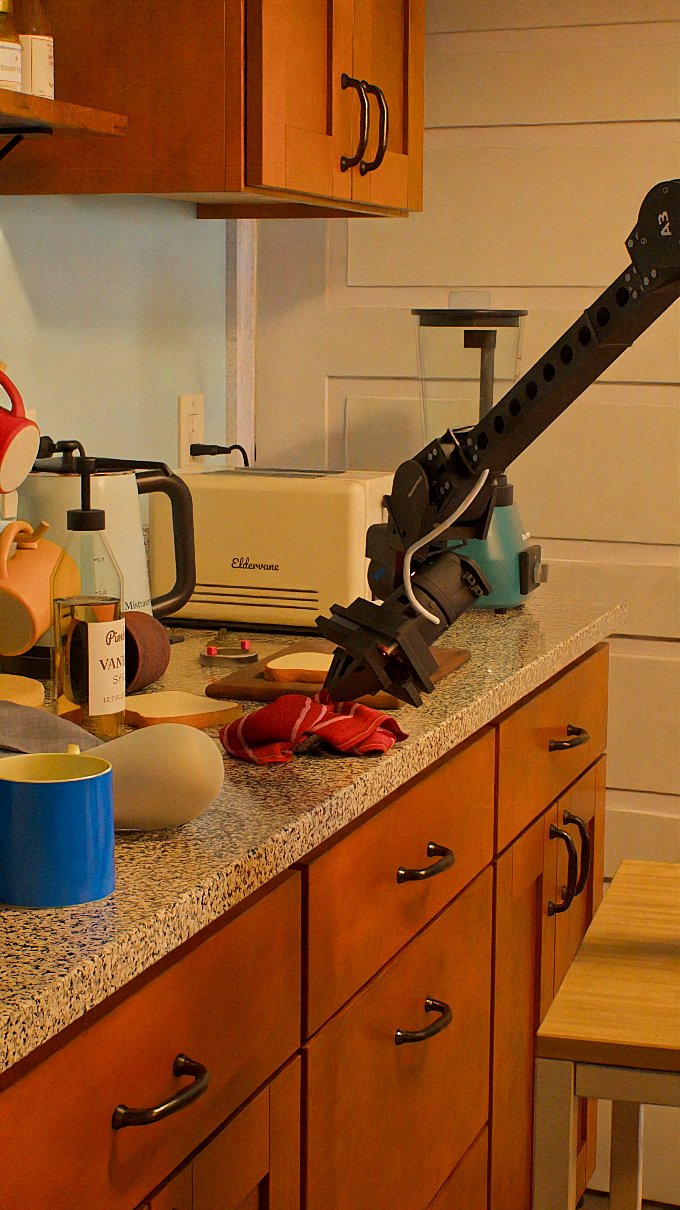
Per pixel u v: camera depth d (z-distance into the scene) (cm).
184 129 219.4
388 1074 185.7
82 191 224.2
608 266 282.1
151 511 243.1
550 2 280.9
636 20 276.3
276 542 237.5
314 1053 165.7
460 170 289.2
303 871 162.2
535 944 243.3
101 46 221.3
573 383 164.1
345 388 301.3
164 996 135.7
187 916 133.1
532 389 170.0
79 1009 118.4
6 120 198.6
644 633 286.1
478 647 232.1
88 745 170.0
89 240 252.9
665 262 148.0
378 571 186.0
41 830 129.0
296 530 236.4
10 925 126.1
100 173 223.3
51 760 136.7
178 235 278.5
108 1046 127.7
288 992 158.9
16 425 195.2
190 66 218.2
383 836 180.5
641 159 278.4
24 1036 112.0
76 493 209.6
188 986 139.6
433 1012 199.1
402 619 176.3
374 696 195.4
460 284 291.3
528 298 288.0
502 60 284.3
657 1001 130.5
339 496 233.9
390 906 183.6
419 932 194.7
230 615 241.0
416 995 193.1
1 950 121.2
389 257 295.3
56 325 245.7
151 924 127.6
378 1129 183.7
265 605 240.0
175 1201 139.4
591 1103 277.3
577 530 288.7
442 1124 204.5
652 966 137.5
